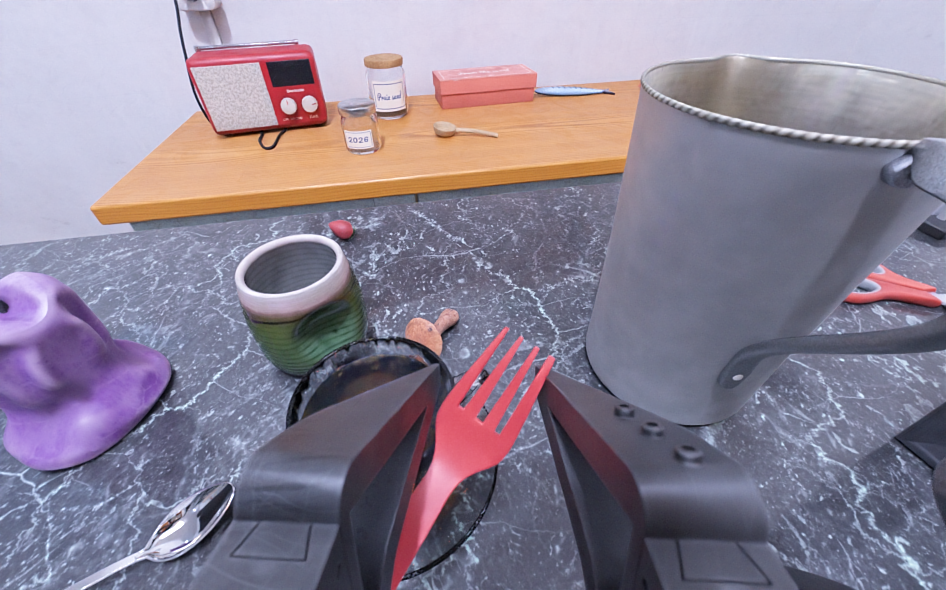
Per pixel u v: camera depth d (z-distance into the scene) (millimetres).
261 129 701
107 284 407
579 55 904
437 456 135
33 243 469
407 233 468
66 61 752
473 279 400
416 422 120
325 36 797
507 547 220
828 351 156
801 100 230
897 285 363
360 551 91
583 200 520
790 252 165
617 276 244
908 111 194
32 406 234
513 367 315
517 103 819
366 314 326
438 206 516
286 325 266
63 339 236
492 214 498
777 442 263
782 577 56
